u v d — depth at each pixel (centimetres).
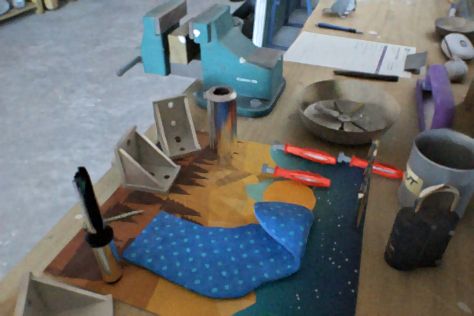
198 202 46.0
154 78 266.7
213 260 38.3
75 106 237.5
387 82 70.1
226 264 38.1
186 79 265.2
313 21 114.1
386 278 37.8
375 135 51.8
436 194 41.0
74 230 42.9
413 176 42.4
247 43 63.5
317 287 36.9
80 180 29.9
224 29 61.0
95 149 202.5
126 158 45.2
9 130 217.1
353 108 60.3
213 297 35.7
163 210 45.0
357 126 55.5
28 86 258.6
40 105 238.7
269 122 59.9
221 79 62.6
